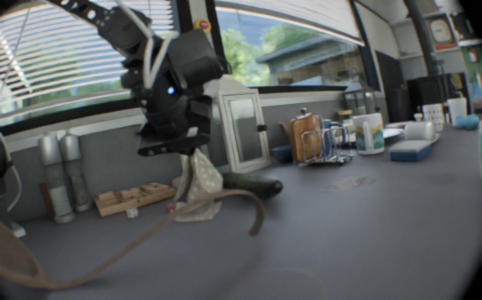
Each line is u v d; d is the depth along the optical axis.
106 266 0.188
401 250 0.150
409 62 1.832
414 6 1.280
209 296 0.159
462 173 0.241
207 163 0.435
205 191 0.380
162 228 0.326
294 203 0.336
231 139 0.616
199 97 0.388
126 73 0.288
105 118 0.589
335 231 0.222
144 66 0.266
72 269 0.209
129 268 0.214
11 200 0.427
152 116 0.319
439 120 0.633
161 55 0.275
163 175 0.676
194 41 0.287
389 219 0.209
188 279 0.187
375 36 1.594
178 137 0.352
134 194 0.518
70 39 0.533
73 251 0.260
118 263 0.226
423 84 1.394
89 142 0.564
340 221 0.241
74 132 0.538
